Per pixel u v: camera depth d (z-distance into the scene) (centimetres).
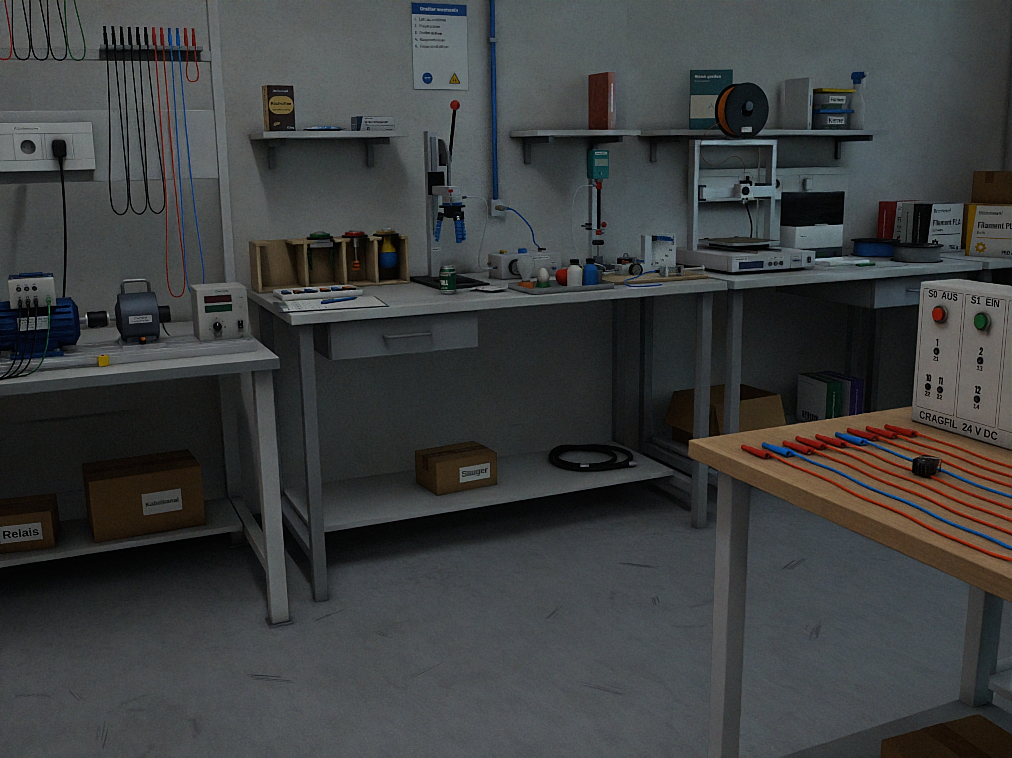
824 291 404.3
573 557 343.7
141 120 293.1
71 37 315.4
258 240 342.9
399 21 357.2
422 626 294.7
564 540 359.0
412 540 361.1
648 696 254.5
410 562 341.5
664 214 417.2
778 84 428.5
